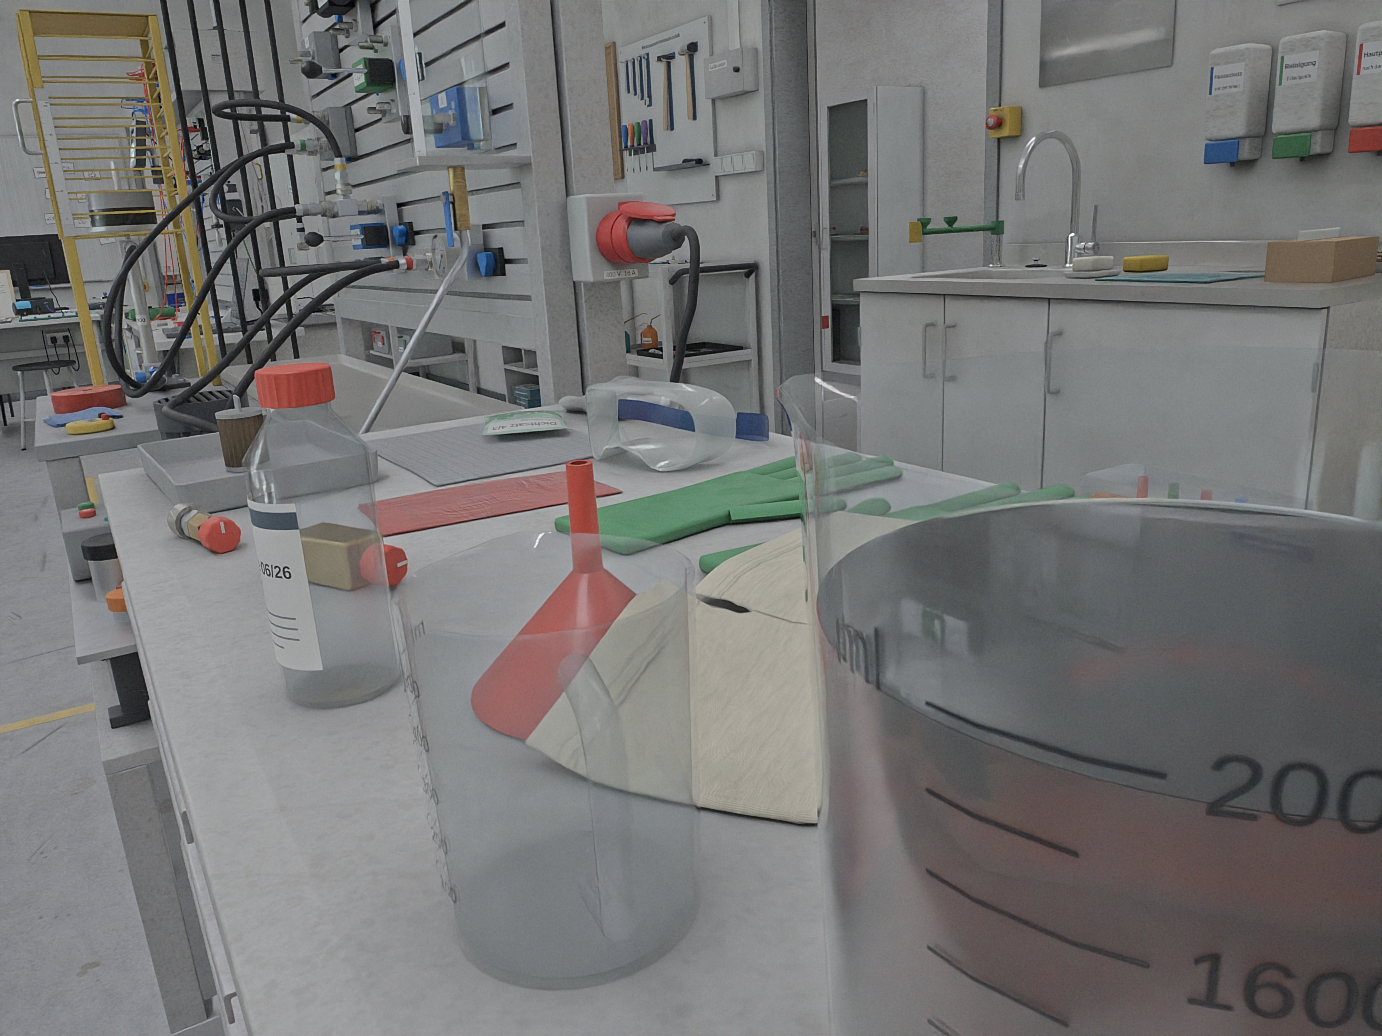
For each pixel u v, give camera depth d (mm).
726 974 289
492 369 6703
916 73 6091
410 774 409
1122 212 2635
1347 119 2141
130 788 1185
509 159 1275
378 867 348
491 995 286
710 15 3964
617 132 4704
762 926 309
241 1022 806
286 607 456
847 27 6504
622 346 1398
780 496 752
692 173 4251
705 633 493
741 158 3901
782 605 539
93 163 8189
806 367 4066
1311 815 108
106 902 1714
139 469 1033
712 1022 272
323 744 437
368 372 2090
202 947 1590
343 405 1683
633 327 4953
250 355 2287
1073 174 2626
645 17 4355
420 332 1244
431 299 1745
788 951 297
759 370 4148
